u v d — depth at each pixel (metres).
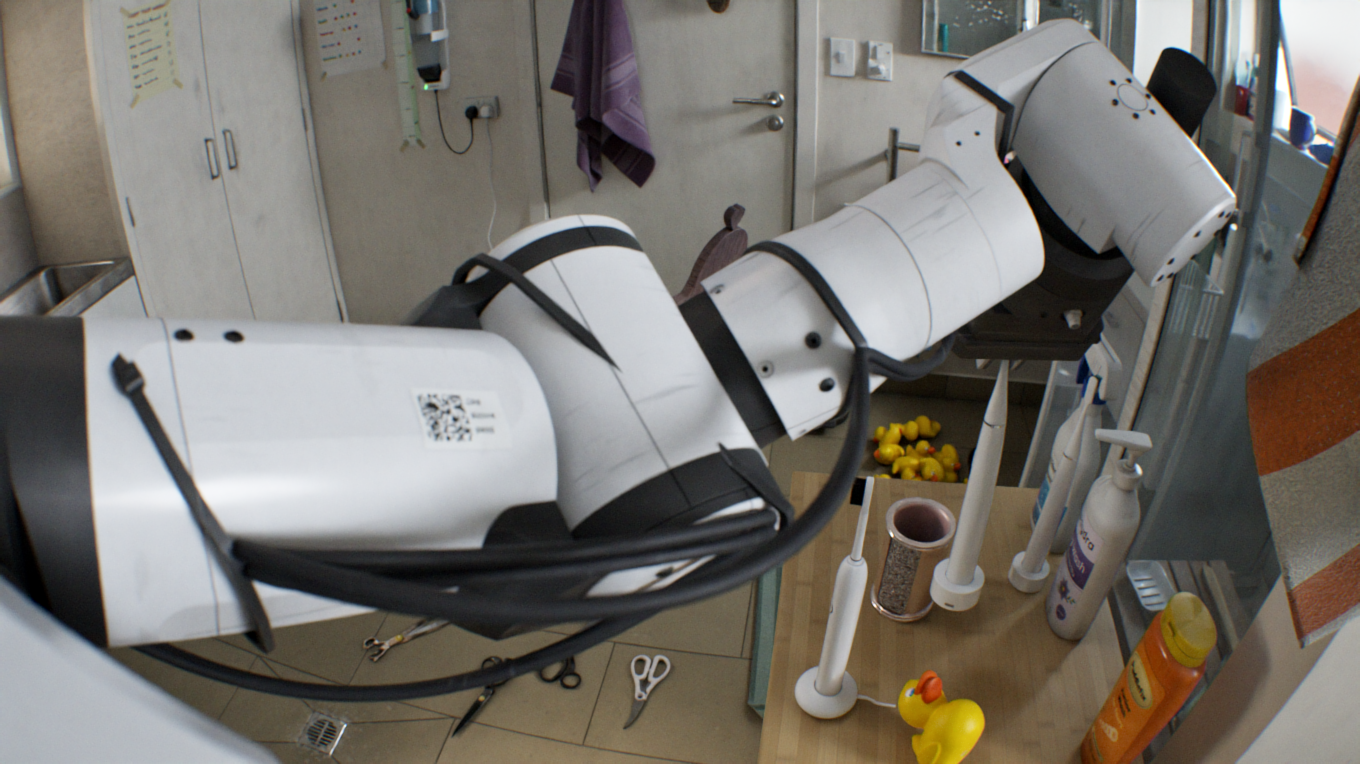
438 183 2.503
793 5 1.970
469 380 0.219
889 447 2.207
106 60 1.384
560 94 2.260
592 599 0.145
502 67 2.235
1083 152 0.268
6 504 0.101
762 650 1.680
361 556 0.155
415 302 2.792
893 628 0.746
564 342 0.243
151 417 0.136
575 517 0.231
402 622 1.771
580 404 0.235
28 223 1.679
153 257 1.759
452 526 0.202
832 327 0.260
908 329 0.268
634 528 0.220
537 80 2.230
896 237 0.262
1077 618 0.677
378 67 2.293
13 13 1.265
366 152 2.482
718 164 2.295
